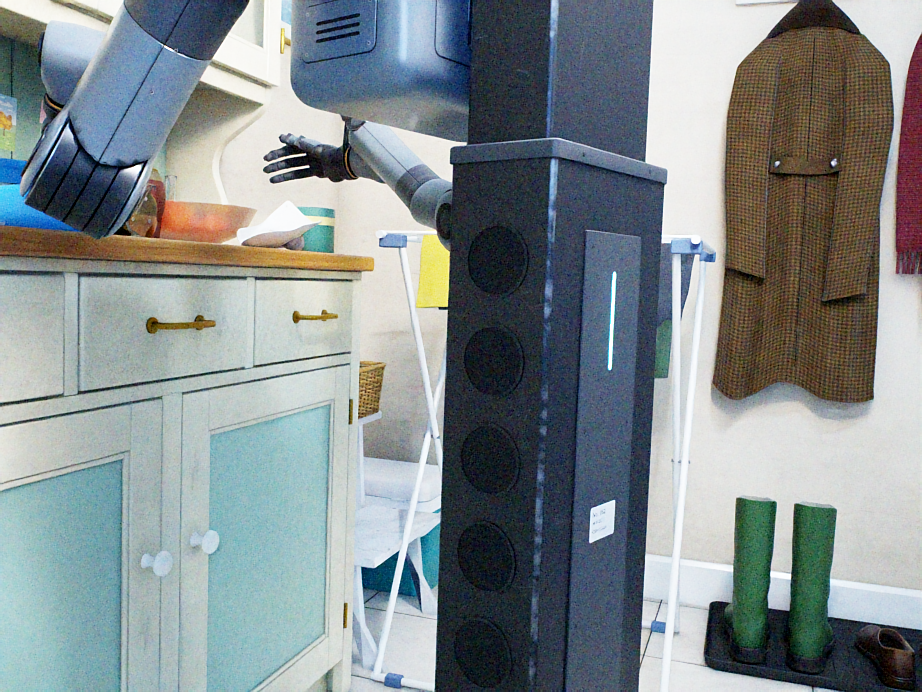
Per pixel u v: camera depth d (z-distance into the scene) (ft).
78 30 3.334
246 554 4.545
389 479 7.552
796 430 7.286
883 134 6.643
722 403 7.471
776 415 7.332
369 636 6.141
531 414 2.384
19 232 2.922
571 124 2.454
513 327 2.411
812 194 6.916
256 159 7.152
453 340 2.543
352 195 8.520
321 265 4.933
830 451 7.207
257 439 4.583
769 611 7.297
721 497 7.516
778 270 7.036
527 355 2.385
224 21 2.437
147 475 3.723
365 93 2.619
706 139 7.398
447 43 2.580
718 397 7.479
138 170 2.500
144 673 3.778
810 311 6.995
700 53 7.377
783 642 6.785
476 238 2.478
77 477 3.372
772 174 7.026
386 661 6.246
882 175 6.663
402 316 8.413
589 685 2.658
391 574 7.581
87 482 3.425
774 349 7.044
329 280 5.612
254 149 7.116
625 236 2.636
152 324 3.662
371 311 8.519
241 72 5.309
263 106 5.668
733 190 7.009
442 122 2.979
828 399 6.893
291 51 2.759
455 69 2.625
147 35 2.357
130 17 2.361
